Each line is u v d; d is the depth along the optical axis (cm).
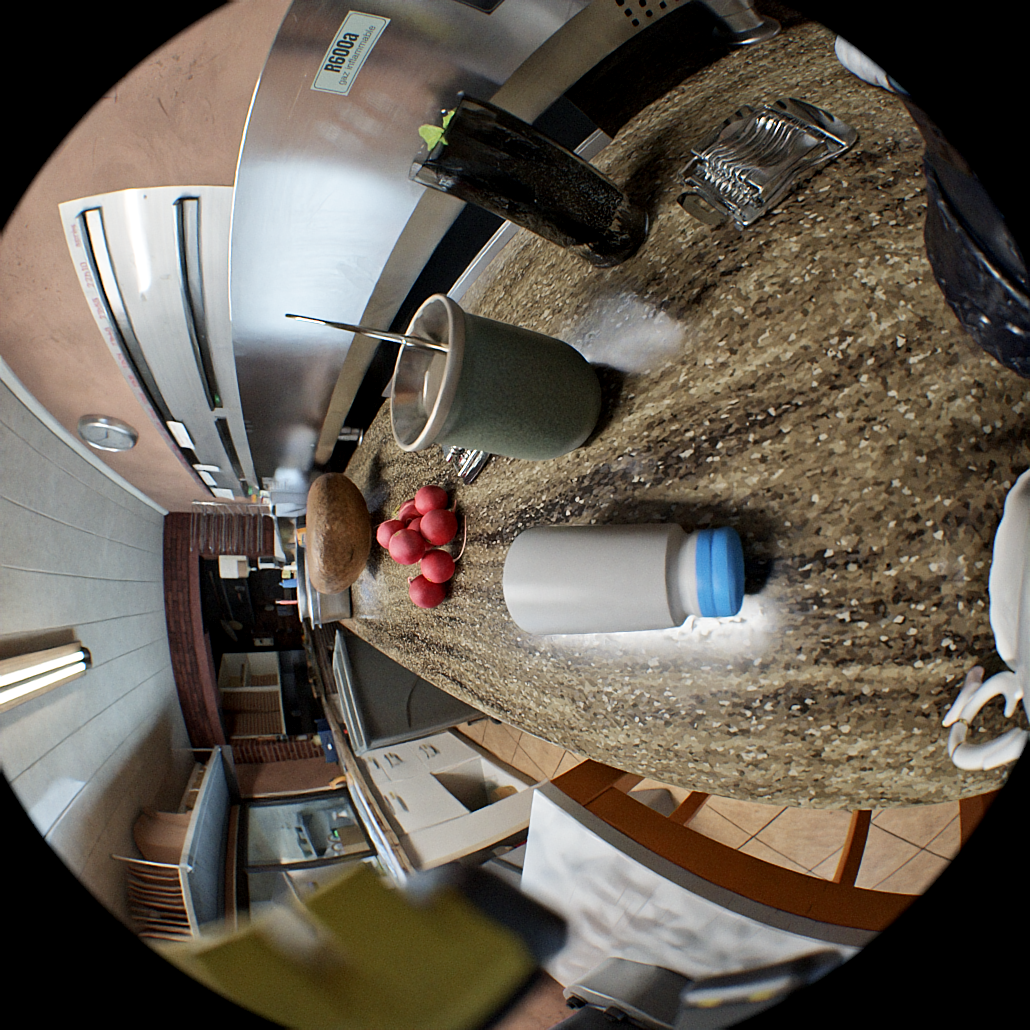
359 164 15.1
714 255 13.5
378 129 12.6
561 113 19.5
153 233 29.1
